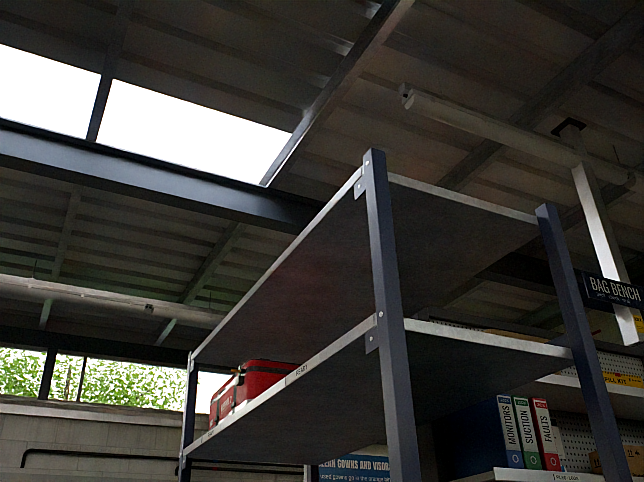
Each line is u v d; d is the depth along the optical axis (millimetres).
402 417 1057
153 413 5842
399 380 1093
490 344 1302
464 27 2970
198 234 4575
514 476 1669
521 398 1849
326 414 1772
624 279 2868
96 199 4186
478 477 1695
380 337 1158
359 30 2950
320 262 1742
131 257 4917
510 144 3062
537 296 5755
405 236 1628
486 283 5149
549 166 3960
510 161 3940
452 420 1952
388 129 3593
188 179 3633
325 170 3925
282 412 1737
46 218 4320
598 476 1816
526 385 1983
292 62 3116
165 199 3498
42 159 3247
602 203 3111
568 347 1454
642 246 4952
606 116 3550
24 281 4425
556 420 2255
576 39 3038
